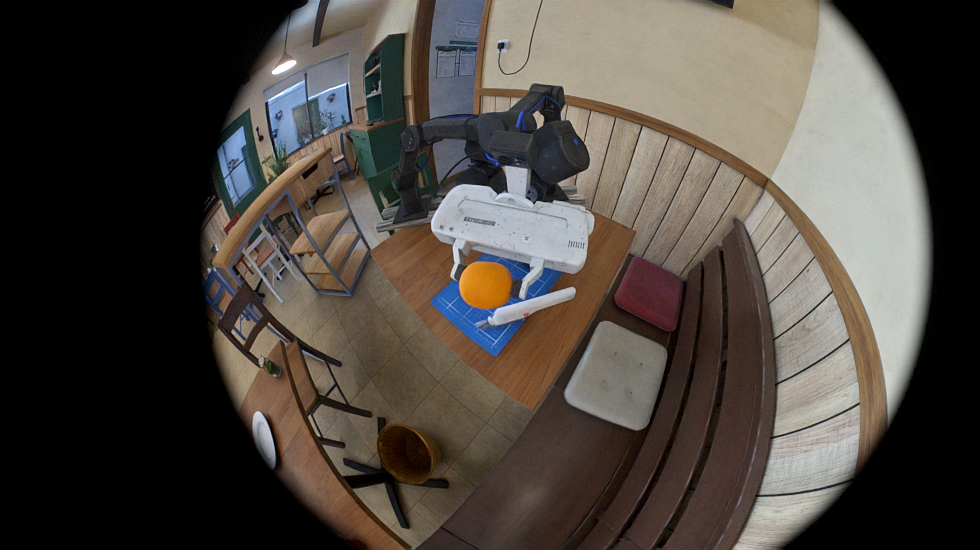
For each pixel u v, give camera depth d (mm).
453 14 882
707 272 809
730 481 133
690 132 655
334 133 1620
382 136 1341
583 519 270
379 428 521
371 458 377
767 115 430
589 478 390
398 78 1100
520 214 248
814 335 190
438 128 297
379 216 1645
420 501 319
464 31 1131
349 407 436
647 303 871
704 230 866
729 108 513
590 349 694
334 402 358
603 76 683
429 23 790
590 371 632
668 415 455
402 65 1057
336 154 1857
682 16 351
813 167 287
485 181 381
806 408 119
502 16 601
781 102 357
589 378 613
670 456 316
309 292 850
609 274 610
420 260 525
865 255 97
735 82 432
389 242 545
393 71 1001
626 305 856
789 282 336
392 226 581
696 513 115
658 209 940
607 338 730
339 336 780
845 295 132
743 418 234
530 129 253
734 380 336
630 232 778
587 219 267
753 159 567
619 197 1012
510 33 670
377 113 1513
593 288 564
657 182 867
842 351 102
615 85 688
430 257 540
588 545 154
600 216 820
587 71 695
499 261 574
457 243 229
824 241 223
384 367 794
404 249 540
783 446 109
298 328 618
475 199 249
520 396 343
